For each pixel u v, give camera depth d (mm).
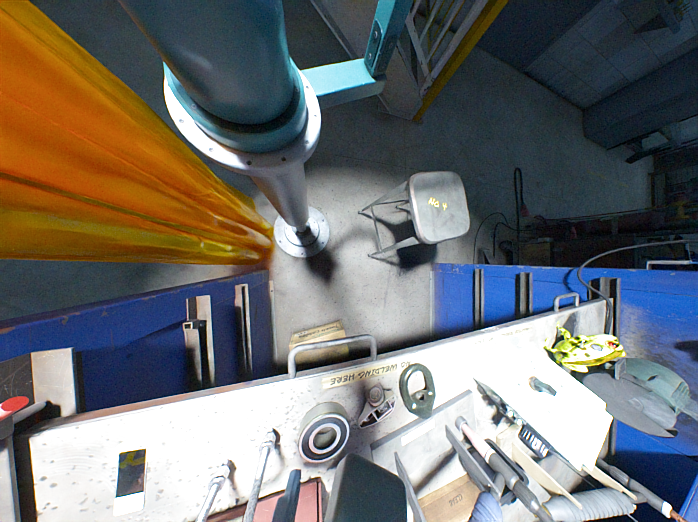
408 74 958
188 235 870
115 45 765
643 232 1092
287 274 1030
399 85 1075
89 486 140
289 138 176
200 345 365
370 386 228
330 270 1113
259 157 176
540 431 213
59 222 713
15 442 126
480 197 1558
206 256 897
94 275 752
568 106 2130
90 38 737
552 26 1401
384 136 1235
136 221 801
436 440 253
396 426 241
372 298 1207
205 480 168
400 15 177
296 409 197
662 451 416
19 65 667
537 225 1764
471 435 240
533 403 223
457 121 1469
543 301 671
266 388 187
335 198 1121
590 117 2196
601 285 504
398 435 232
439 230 640
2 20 649
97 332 191
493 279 877
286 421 193
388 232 1245
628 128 2091
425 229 617
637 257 915
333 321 1117
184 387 323
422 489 258
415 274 1321
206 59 103
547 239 1392
